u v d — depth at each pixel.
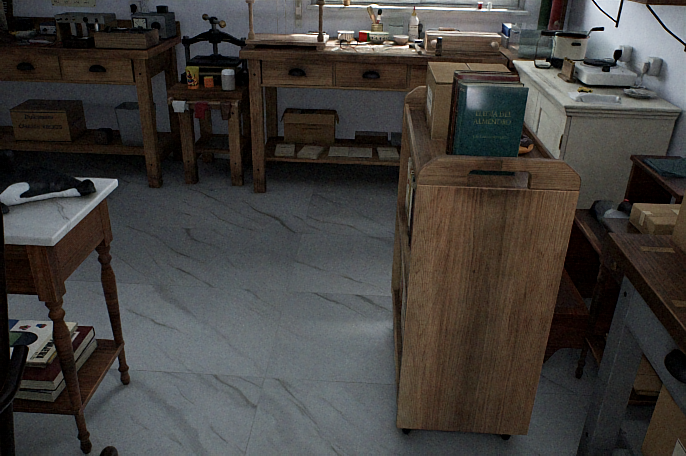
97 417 1.979
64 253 1.608
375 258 3.016
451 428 1.813
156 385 2.126
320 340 2.387
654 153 2.450
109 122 4.279
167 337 2.383
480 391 1.745
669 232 1.788
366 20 3.873
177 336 2.390
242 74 3.758
